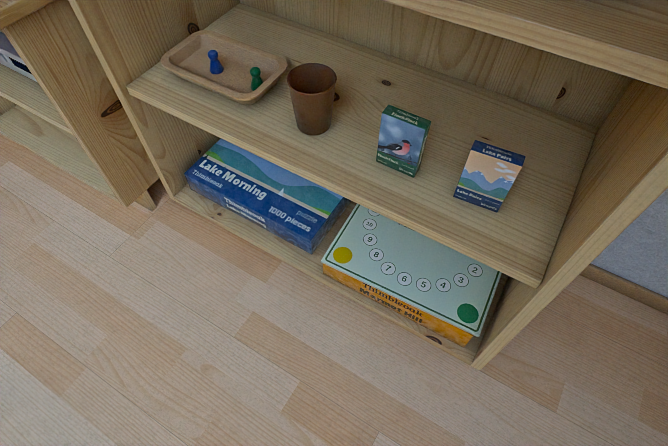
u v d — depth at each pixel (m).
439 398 0.786
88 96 0.750
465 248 0.542
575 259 0.437
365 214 0.842
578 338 0.849
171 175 0.917
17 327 0.865
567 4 0.322
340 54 0.768
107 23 0.644
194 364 0.822
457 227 0.556
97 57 0.733
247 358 0.828
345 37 0.792
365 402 0.782
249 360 0.826
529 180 0.600
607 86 0.610
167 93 0.709
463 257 0.787
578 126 0.661
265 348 0.839
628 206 0.361
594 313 0.878
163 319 0.874
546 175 0.605
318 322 0.869
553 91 0.657
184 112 0.682
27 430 0.758
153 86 0.719
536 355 0.830
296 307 0.888
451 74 0.730
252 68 0.676
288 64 0.752
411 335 0.853
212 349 0.838
